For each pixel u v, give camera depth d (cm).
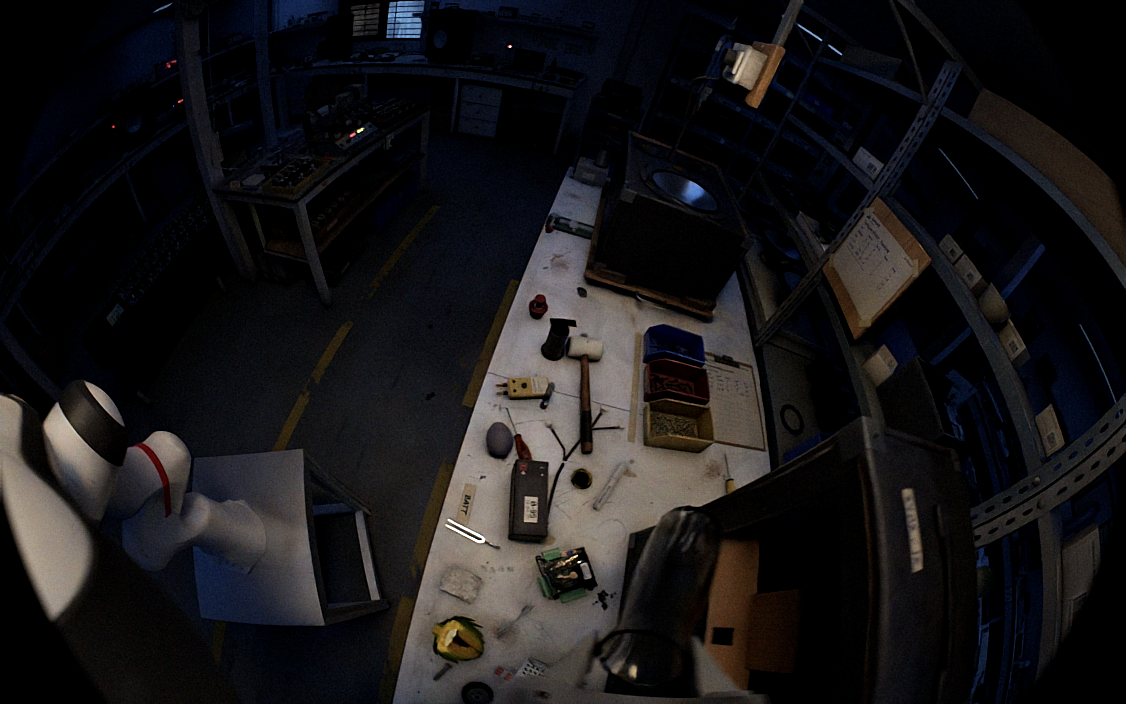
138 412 101.4
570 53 313.1
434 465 147.6
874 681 11.1
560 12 264.5
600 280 111.5
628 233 98.4
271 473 65.5
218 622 70.5
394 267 208.4
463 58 285.5
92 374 90.0
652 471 83.4
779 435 96.2
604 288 117.3
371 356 170.0
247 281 173.8
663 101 303.4
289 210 220.4
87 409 9.9
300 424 138.9
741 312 129.6
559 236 128.8
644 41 287.1
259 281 176.5
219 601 41.5
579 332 103.7
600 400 92.0
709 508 47.5
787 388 108.9
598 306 111.7
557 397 89.7
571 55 315.1
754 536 45.4
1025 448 19.7
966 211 239.8
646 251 102.1
